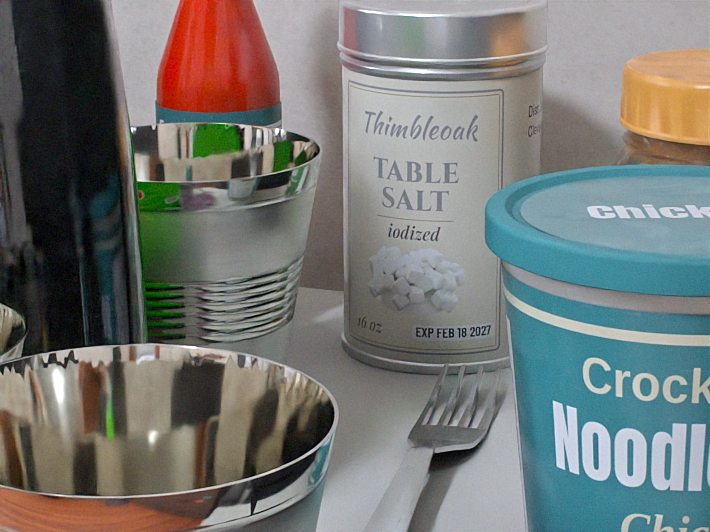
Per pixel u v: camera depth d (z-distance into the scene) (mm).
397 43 699
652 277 474
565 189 544
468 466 642
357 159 725
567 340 496
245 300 626
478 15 694
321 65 841
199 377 456
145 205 607
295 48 843
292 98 849
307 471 399
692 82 658
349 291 745
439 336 725
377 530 570
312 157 656
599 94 806
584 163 816
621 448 496
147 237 612
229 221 612
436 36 695
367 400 702
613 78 803
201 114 739
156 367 458
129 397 458
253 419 451
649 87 668
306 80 845
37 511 380
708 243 491
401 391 711
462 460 647
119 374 457
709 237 496
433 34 695
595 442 500
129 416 459
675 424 490
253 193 612
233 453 455
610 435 497
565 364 499
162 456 460
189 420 458
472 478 633
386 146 713
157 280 618
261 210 616
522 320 510
